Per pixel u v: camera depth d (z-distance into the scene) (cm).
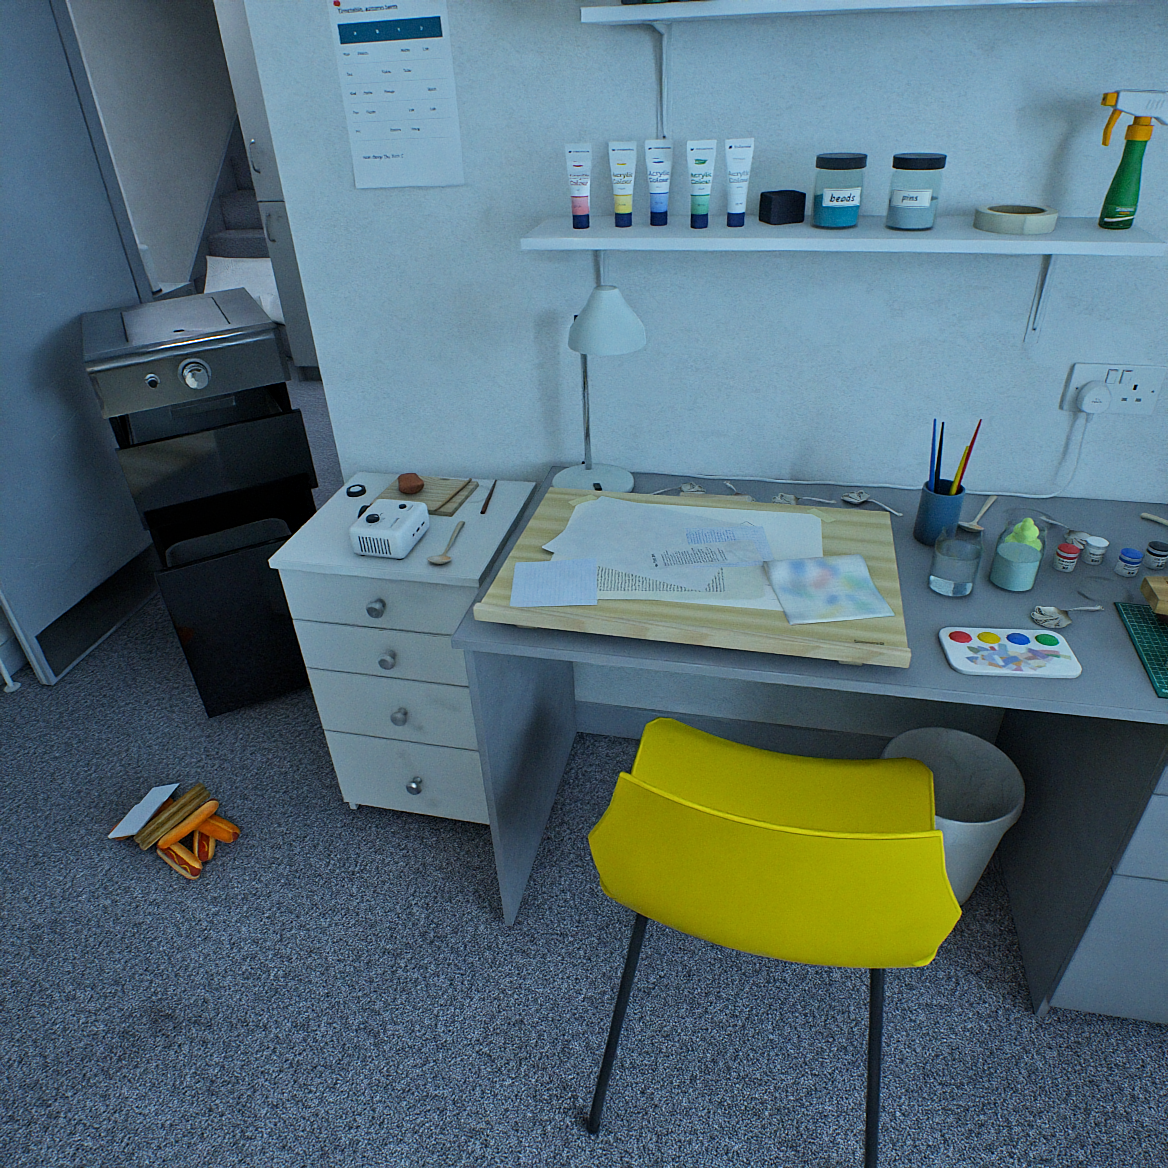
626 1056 142.4
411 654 158.4
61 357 228.2
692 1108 134.7
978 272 135.5
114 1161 130.9
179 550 212.4
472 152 143.2
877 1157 127.1
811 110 128.5
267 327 206.6
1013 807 148.9
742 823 84.1
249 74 368.9
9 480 215.6
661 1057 142.0
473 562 148.0
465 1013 150.2
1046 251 114.3
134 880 177.9
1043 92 120.3
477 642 121.5
